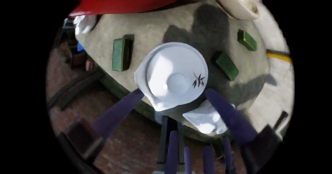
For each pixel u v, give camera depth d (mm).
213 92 85
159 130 1258
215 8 89
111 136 620
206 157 63
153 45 135
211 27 113
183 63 88
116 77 162
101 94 956
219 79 155
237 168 685
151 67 94
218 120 120
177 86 88
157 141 1019
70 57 438
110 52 138
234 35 111
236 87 160
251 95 167
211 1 80
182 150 513
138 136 901
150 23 117
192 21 112
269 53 79
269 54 81
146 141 908
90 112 599
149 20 114
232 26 102
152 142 952
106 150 429
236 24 96
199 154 1169
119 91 1150
